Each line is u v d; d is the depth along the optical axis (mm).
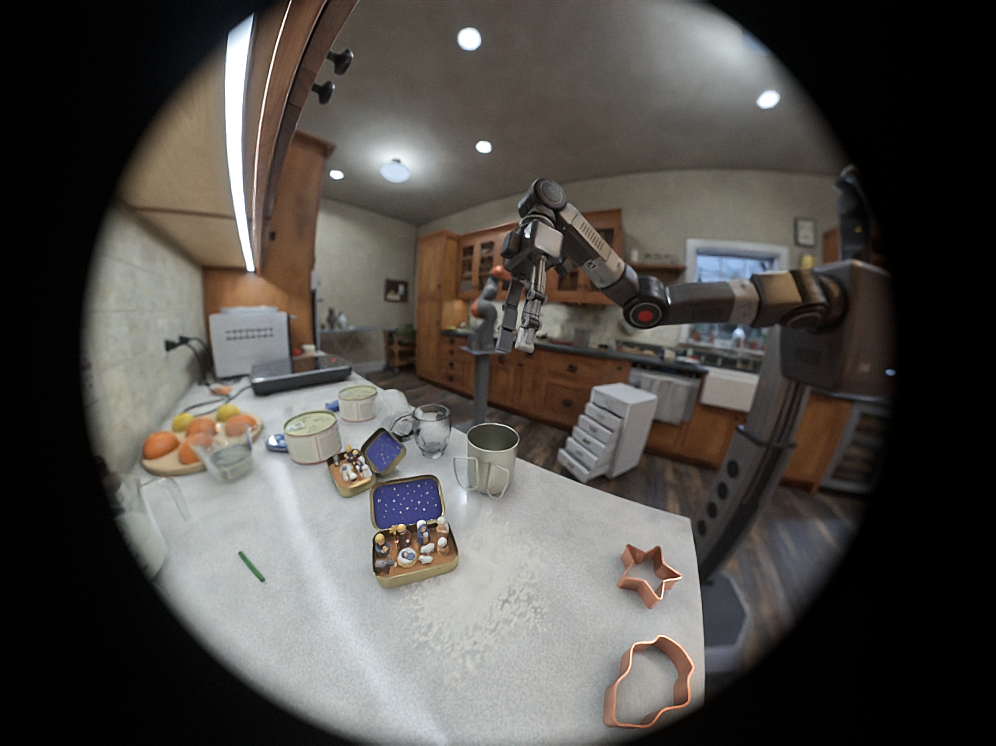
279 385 551
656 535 214
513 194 2829
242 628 71
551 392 2230
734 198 1352
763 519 789
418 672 88
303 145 849
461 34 714
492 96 1219
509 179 2451
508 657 105
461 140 1759
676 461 1586
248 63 62
